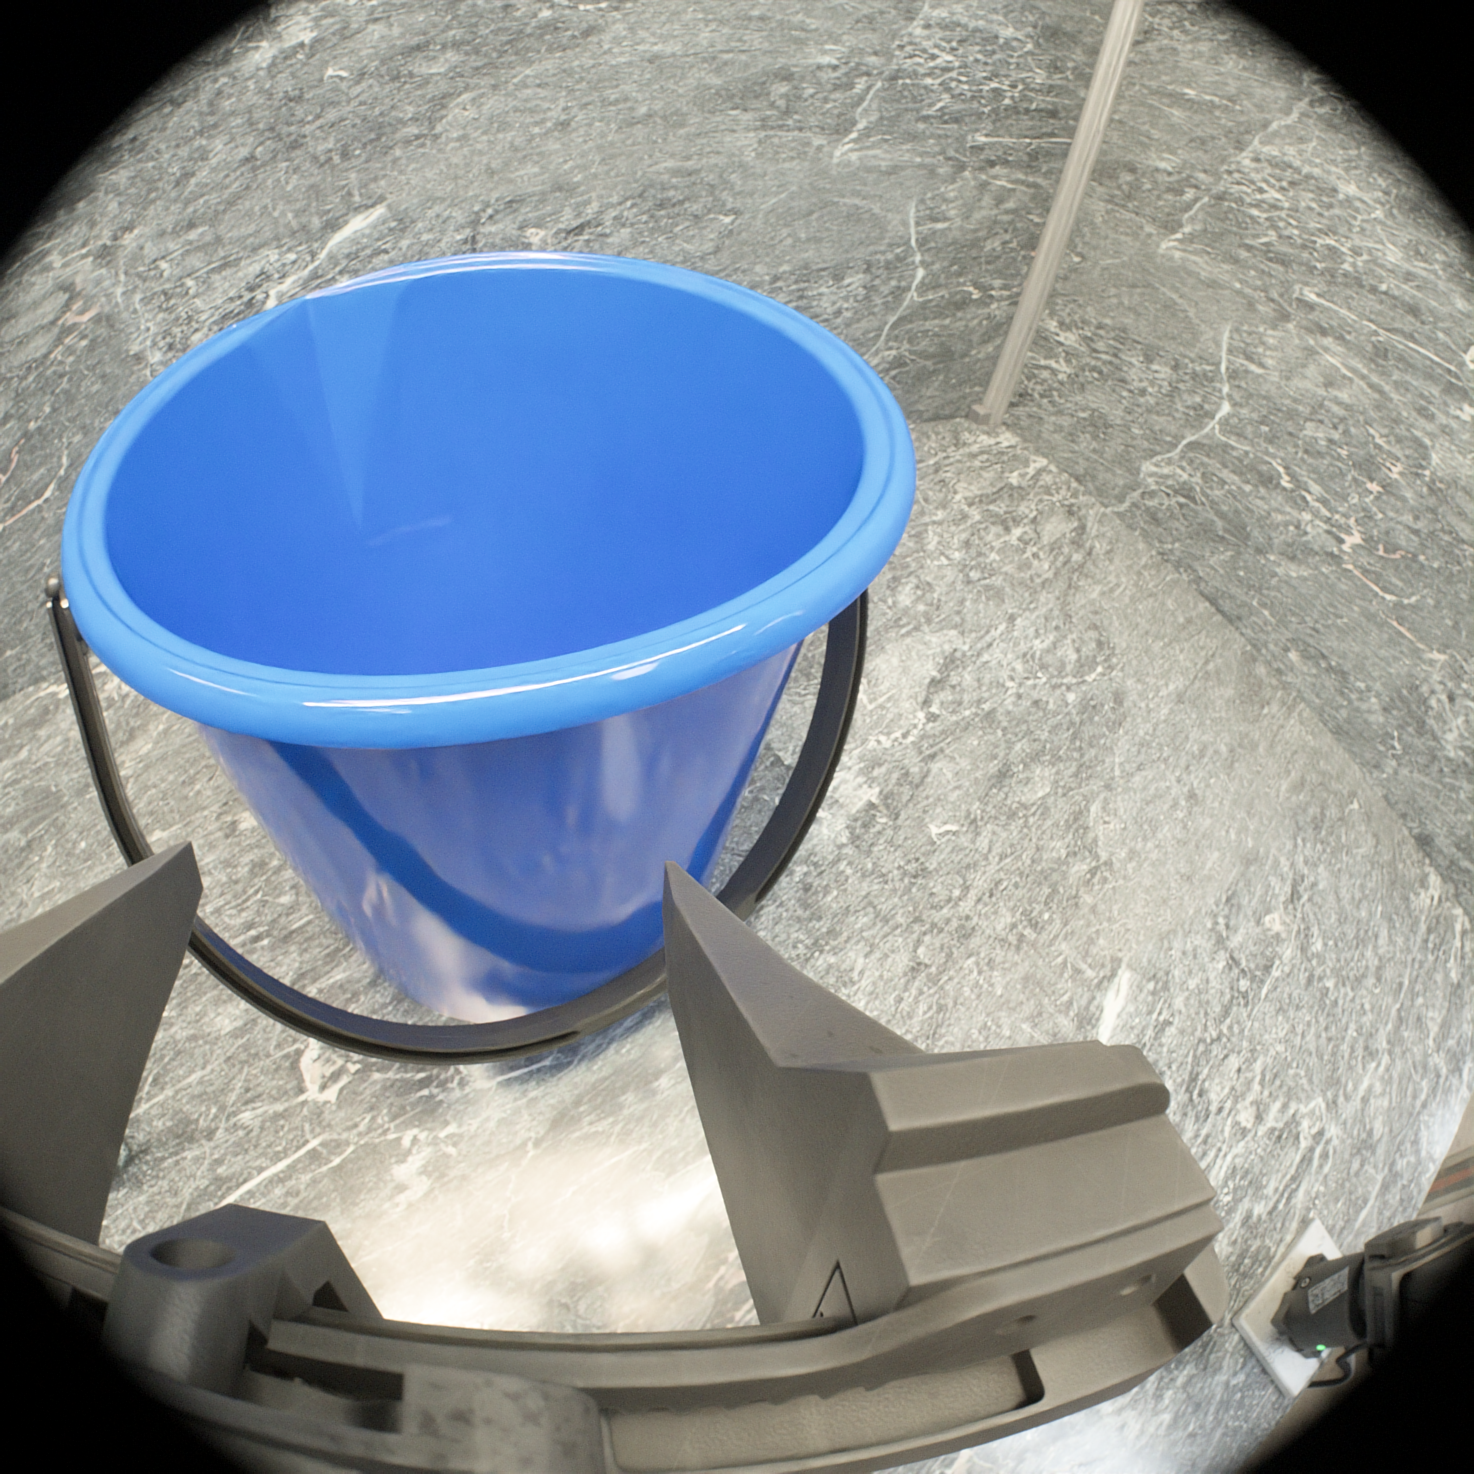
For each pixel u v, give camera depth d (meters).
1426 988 0.443
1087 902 0.454
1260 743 0.574
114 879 0.094
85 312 0.277
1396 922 0.480
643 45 0.344
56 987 0.072
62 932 0.076
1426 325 0.373
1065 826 0.487
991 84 0.468
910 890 0.442
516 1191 0.310
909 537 0.649
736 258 0.523
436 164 0.351
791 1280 0.074
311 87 0.263
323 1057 0.328
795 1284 0.073
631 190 0.435
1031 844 0.475
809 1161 0.069
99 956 0.083
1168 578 0.696
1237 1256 0.315
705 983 0.100
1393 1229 0.247
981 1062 0.059
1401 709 0.527
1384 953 0.459
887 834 0.463
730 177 0.461
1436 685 0.487
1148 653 0.615
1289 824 0.524
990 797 0.492
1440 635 0.471
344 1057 0.331
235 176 0.280
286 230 0.329
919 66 0.432
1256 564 0.622
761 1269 0.084
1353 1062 0.399
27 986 0.066
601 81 0.356
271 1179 0.283
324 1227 0.052
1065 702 0.558
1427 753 0.512
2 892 0.322
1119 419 0.693
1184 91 0.436
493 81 0.322
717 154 0.440
